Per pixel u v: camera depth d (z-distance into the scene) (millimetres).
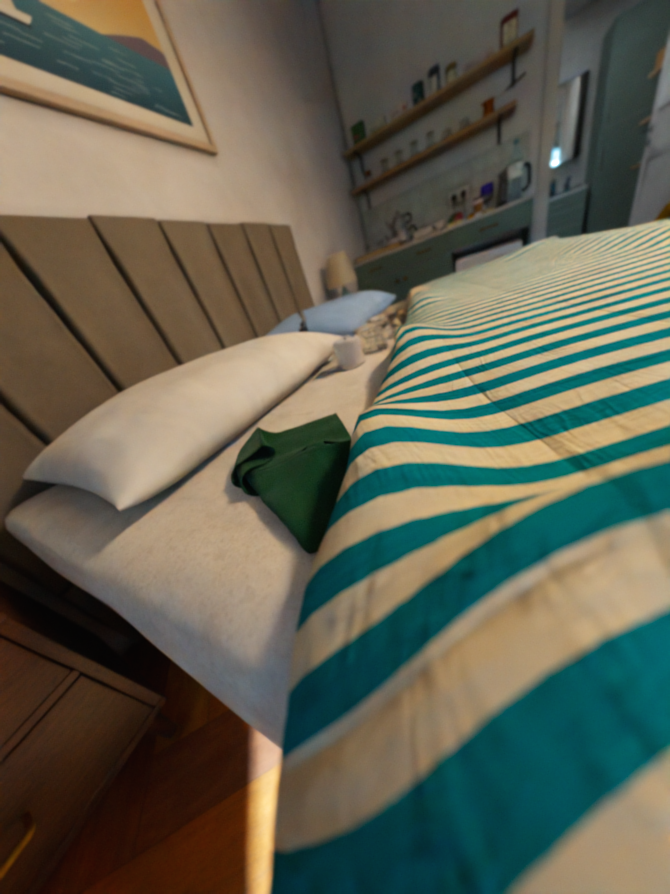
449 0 1726
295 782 99
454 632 84
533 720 64
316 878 79
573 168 3362
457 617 86
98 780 461
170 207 986
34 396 618
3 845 370
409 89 2006
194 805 516
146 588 257
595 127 3088
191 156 1063
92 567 316
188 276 956
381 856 69
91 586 317
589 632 70
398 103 2068
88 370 706
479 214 1904
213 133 1154
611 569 77
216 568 242
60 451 457
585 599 74
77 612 739
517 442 187
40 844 400
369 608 112
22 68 659
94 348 716
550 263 743
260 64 1418
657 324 270
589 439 170
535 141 1914
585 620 72
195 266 979
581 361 255
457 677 77
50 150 711
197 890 436
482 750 66
